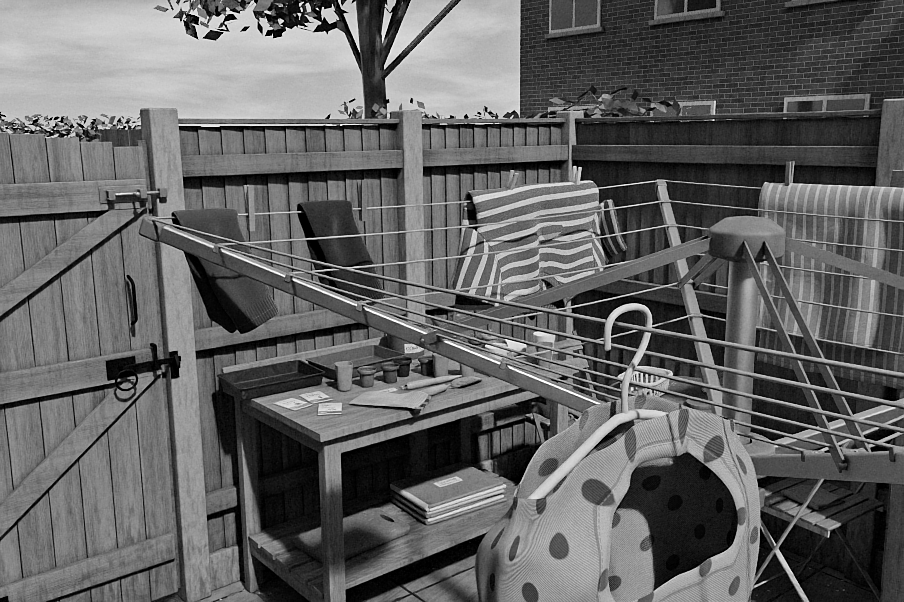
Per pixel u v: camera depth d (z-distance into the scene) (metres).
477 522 3.412
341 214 1.511
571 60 15.375
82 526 3.030
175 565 3.275
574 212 1.871
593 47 14.950
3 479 2.845
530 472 0.584
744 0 12.667
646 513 0.704
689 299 1.645
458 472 3.693
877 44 11.316
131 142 9.016
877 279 1.204
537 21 15.891
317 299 1.295
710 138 3.702
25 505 2.879
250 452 3.280
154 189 3.000
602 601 0.556
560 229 1.854
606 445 0.640
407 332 1.291
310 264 3.487
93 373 2.952
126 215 2.948
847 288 1.744
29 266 2.799
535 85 16.140
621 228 4.148
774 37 12.382
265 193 3.315
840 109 11.742
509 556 0.539
